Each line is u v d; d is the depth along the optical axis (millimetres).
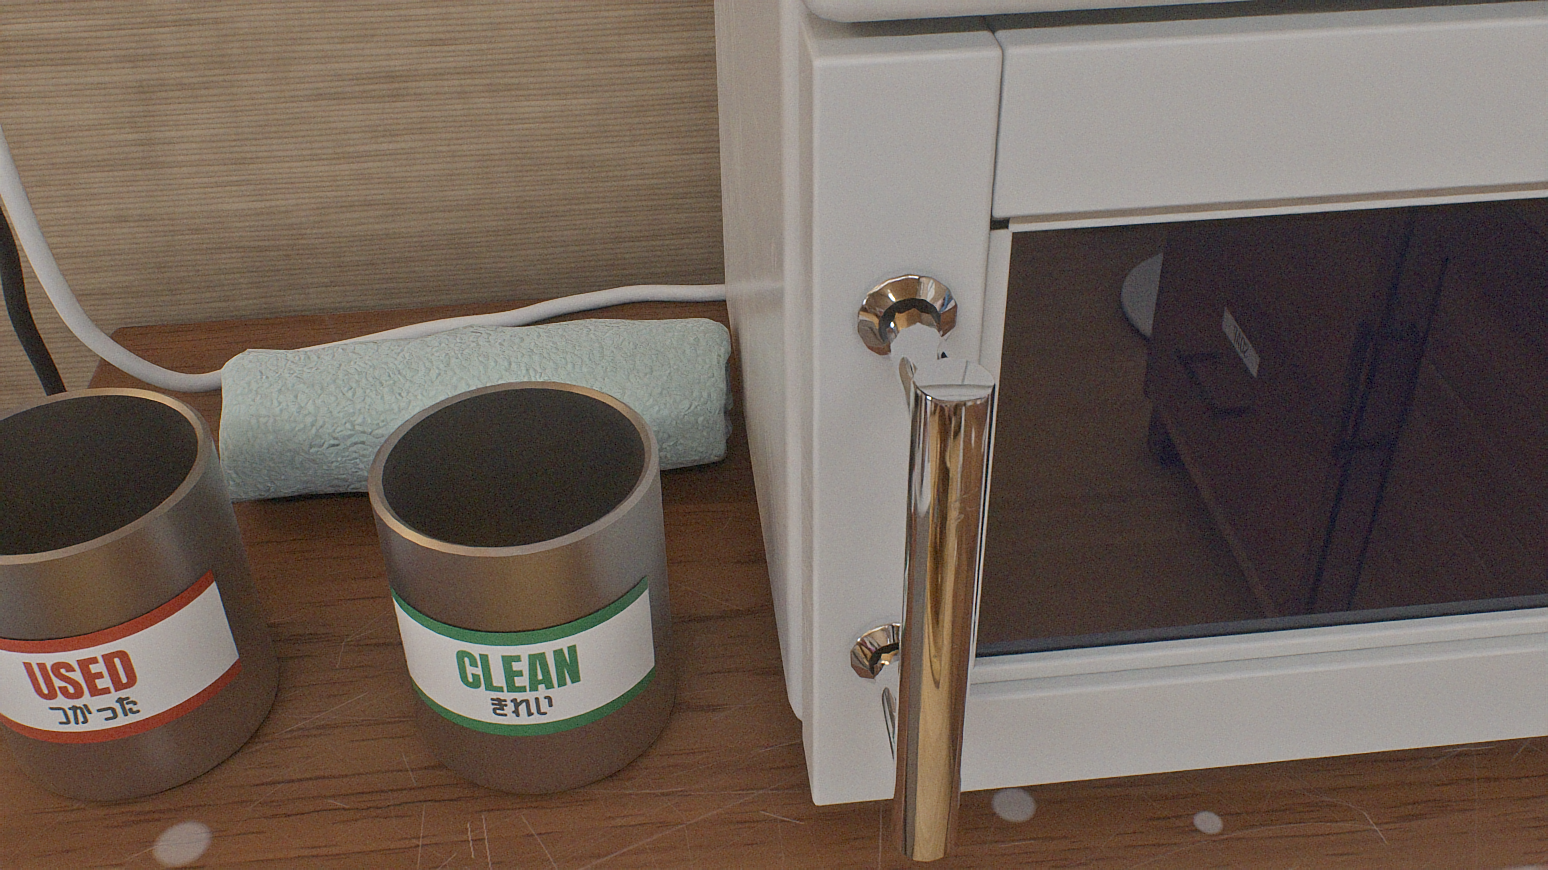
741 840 346
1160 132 246
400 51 494
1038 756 333
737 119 381
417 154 516
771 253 310
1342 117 248
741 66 354
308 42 489
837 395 269
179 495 328
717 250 550
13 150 499
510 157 520
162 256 528
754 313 373
